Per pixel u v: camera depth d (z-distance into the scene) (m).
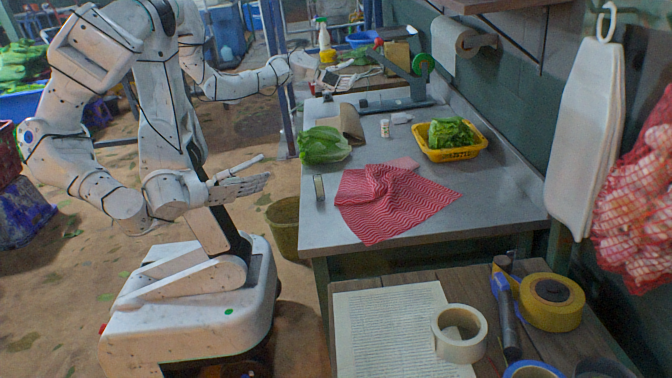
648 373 0.778
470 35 1.273
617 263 0.606
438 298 0.913
